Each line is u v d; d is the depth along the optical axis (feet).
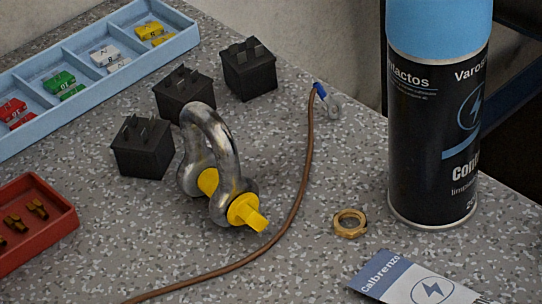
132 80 2.162
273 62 2.059
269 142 1.990
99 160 1.995
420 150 1.635
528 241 1.736
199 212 1.860
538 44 4.333
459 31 1.453
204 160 1.817
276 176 1.914
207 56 2.225
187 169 1.815
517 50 4.217
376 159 1.925
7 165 2.009
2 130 2.080
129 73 2.146
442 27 1.445
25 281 1.772
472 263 1.709
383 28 3.063
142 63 2.159
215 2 2.734
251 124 2.036
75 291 1.744
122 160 1.916
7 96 2.165
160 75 2.188
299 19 3.039
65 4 2.369
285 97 2.092
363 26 3.306
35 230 1.853
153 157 1.884
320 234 1.790
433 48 1.473
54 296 1.740
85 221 1.870
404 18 1.463
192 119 1.698
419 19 1.446
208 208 1.866
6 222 1.857
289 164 1.936
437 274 1.666
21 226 1.835
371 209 1.826
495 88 4.244
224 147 1.676
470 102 1.572
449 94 1.540
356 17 3.252
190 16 2.349
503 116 3.968
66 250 1.819
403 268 1.691
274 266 1.744
